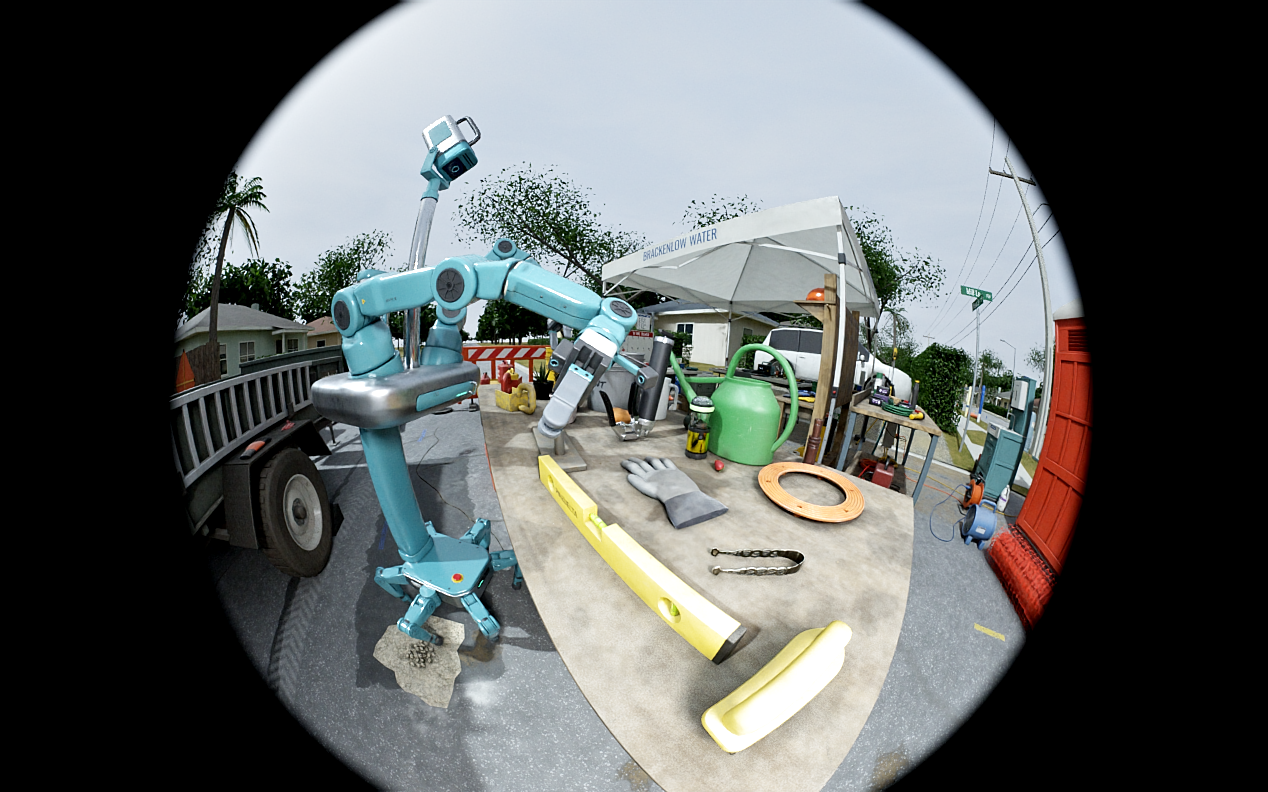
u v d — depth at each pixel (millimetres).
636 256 2737
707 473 566
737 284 4343
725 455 639
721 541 344
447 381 575
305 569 359
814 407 1548
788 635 172
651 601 229
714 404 633
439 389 543
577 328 423
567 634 190
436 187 447
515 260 355
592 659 165
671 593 204
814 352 5635
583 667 155
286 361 896
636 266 2750
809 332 5778
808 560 280
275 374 478
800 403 1630
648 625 209
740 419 603
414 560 663
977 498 808
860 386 2773
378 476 576
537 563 284
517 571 897
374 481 579
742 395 606
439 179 443
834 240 1618
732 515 409
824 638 106
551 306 386
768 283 3815
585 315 402
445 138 365
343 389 336
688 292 4409
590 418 942
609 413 689
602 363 308
